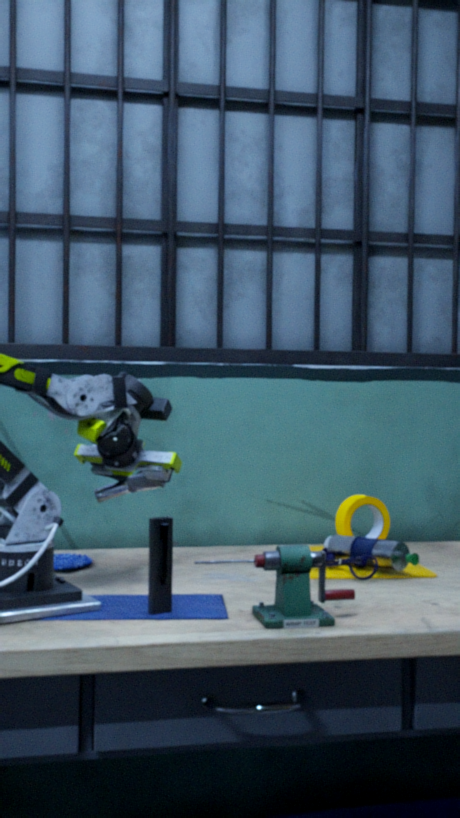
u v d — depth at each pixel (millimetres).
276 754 1829
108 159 1829
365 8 1920
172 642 1092
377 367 1863
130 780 1768
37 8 1797
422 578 1495
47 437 1727
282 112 1902
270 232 1857
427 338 1977
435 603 1312
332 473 1846
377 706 1206
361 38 1919
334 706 1194
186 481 1783
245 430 1807
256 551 1735
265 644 1116
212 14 1869
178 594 1339
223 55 1832
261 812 1824
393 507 1874
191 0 1860
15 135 1753
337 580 1468
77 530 1741
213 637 1110
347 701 1198
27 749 1113
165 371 1772
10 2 1746
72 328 1818
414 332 1970
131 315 1842
